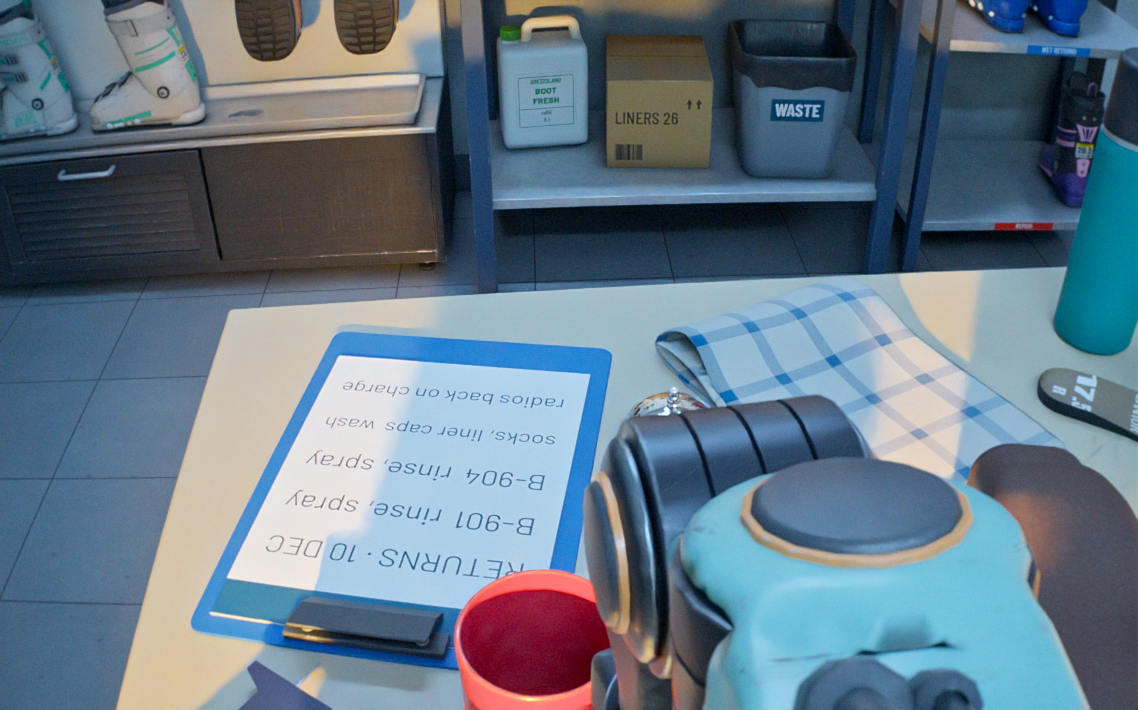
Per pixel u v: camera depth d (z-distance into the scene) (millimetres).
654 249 2436
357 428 770
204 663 600
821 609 121
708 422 190
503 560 664
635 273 2353
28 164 2127
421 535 682
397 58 2327
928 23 2107
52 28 2223
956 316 882
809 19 2455
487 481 723
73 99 2330
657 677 208
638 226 2523
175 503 712
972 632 117
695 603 134
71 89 2315
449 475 728
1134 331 834
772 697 112
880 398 785
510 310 899
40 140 2180
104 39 2251
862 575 124
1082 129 2243
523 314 894
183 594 644
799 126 2151
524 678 579
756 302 903
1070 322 835
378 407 789
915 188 2222
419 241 2297
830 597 122
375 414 783
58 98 2143
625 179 2235
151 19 2033
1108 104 746
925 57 2515
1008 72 2539
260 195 2213
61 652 1502
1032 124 2626
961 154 2554
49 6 2192
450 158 2497
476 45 1954
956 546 128
